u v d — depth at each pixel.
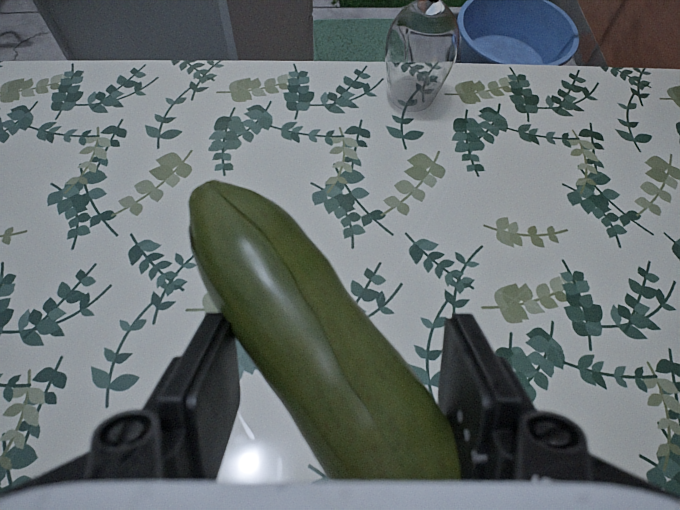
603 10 1.626
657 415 0.408
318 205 0.499
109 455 0.080
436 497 0.055
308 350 0.113
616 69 0.615
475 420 0.098
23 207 0.487
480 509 0.053
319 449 0.112
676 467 0.389
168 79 0.579
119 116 0.549
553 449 0.081
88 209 0.488
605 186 0.524
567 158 0.541
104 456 0.079
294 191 0.507
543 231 0.493
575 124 0.566
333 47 1.789
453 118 0.563
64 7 1.302
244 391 0.408
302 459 0.384
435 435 0.112
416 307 0.449
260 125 0.548
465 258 0.475
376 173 0.521
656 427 0.404
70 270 0.455
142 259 0.463
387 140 0.544
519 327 0.443
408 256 0.474
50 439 0.384
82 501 0.054
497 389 0.093
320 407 0.111
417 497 0.055
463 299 0.454
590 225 0.499
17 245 0.466
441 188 0.515
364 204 0.502
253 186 0.508
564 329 0.443
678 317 0.453
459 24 1.629
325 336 0.114
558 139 0.554
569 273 0.471
